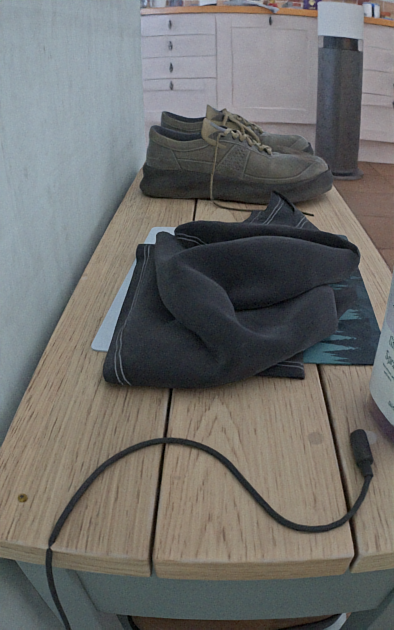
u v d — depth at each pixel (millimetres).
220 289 395
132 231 630
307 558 236
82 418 337
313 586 301
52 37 436
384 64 2388
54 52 449
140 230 632
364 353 393
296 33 2345
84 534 251
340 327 428
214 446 314
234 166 698
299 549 241
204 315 369
